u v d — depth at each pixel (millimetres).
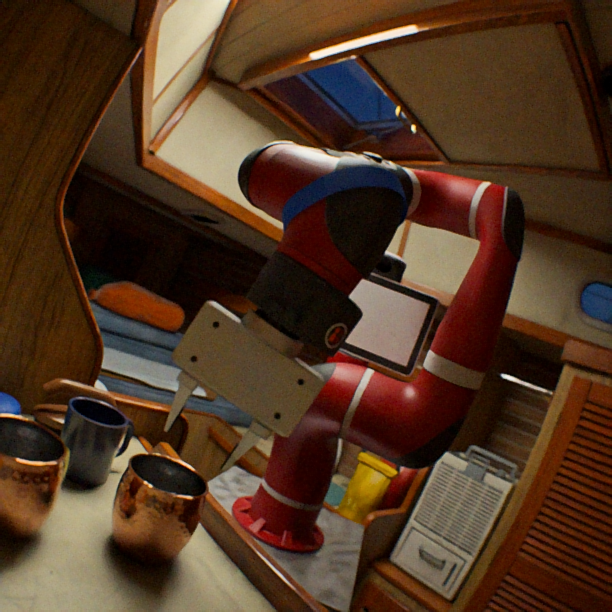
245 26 1058
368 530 1273
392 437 663
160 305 2104
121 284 1986
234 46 1185
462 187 669
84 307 571
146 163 1332
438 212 697
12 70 420
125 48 511
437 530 1305
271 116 1625
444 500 1329
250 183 441
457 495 1304
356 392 688
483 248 635
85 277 2051
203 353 380
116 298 1931
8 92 427
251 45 1167
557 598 884
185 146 1430
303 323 342
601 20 583
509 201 623
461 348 640
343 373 713
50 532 332
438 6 763
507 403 1809
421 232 1715
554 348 1440
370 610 1261
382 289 816
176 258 2736
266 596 386
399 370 787
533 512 1037
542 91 792
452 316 661
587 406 1032
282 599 372
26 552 286
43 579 267
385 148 1519
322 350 352
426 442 650
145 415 680
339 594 632
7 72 417
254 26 1053
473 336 634
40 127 470
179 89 1170
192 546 431
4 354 507
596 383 1031
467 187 664
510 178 1350
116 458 561
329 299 342
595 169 950
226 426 1876
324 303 342
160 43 677
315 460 771
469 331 636
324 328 346
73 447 440
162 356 2157
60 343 561
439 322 2030
